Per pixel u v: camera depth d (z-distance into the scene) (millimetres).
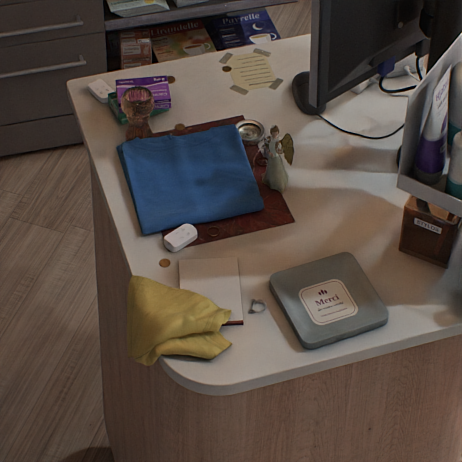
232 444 2155
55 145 3822
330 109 2353
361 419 2237
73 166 3798
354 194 2184
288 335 1946
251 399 2093
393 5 2083
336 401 2177
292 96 2379
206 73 2425
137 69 2429
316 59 2079
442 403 2291
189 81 2405
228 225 2119
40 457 3030
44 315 3361
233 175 2196
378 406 2229
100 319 2728
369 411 2230
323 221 2133
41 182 3742
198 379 1880
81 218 3634
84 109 2337
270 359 1911
